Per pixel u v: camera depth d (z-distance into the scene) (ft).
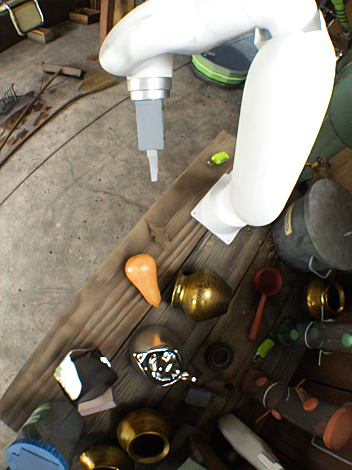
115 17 4.911
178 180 1.961
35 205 4.145
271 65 0.459
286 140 0.601
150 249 1.737
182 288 1.465
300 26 0.489
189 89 6.085
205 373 1.566
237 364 1.639
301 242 1.647
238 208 1.042
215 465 1.004
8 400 1.143
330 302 1.820
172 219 1.847
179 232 1.830
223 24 0.608
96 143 4.849
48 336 1.381
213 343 1.640
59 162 4.513
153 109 1.065
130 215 4.578
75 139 4.755
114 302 1.566
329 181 1.640
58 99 4.962
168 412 1.417
